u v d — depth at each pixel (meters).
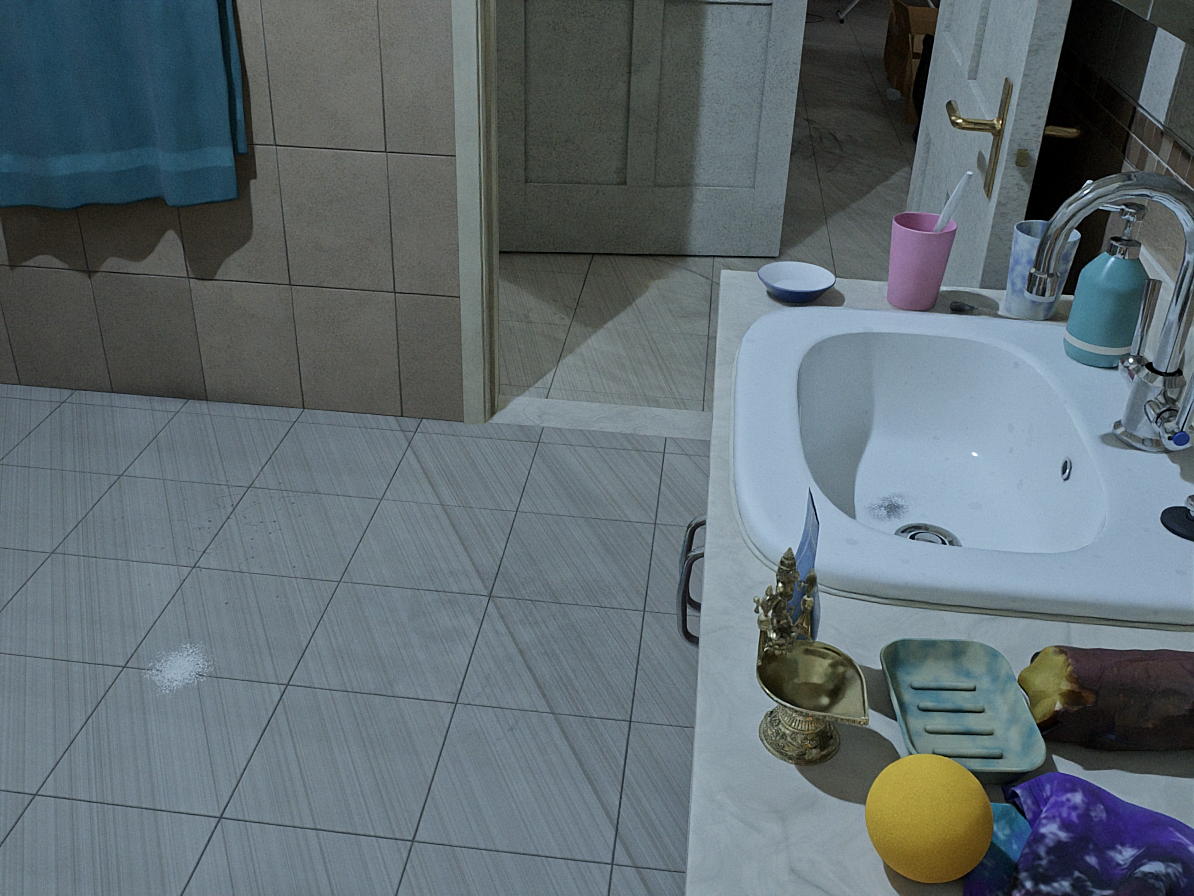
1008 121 1.447
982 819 0.620
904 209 4.375
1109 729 0.725
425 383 2.803
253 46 2.440
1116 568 0.882
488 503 2.537
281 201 2.611
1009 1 1.597
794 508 0.942
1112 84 1.541
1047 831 0.654
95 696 1.974
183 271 2.727
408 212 2.588
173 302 2.772
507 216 3.780
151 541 2.373
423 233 2.609
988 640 0.837
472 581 2.289
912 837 0.616
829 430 1.281
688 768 1.873
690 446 2.775
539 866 1.696
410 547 2.383
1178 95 1.292
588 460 2.705
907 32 5.881
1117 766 0.731
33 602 2.189
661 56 3.547
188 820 1.748
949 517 1.189
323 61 2.439
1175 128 1.294
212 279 2.731
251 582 2.265
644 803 1.806
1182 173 1.266
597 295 3.560
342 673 2.045
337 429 2.797
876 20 7.906
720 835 0.675
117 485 2.552
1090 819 0.659
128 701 1.966
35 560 2.304
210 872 1.667
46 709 1.943
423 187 2.554
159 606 2.192
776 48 3.529
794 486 0.971
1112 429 1.069
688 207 3.780
